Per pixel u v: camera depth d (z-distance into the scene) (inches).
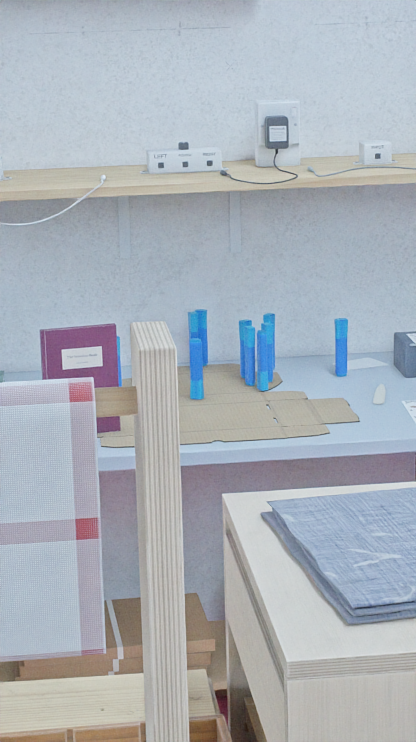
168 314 143.50
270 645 60.62
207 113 139.55
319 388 135.25
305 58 139.32
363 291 144.95
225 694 152.30
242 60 138.78
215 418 127.36
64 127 138.50
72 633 39.88
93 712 70.17
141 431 38.04
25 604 39.54
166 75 138.38
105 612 143.74
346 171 132.66
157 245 141.88
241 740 74.53
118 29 137.00
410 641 56.84
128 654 136.96
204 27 137.75
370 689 56.20
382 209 143.31
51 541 39.23
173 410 37.95
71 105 138.12
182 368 142.15
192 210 141.47
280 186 129.79
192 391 132.58
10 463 38.66
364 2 138.71
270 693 60.10
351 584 59.99
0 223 127.60
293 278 143.95
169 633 39.32
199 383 132.20
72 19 136.38
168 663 39.51
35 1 135.69
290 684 55.82
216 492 148.06
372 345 146.27
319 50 139.29
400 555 62.48
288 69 139.39
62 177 133.78
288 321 144.86
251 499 71.41
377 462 149.06
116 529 147.87
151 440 38.07
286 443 121.09
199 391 132.38
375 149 135.52
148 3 136.75
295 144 136.27
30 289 141.60
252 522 68.65
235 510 70.12
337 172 131.47
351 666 55.91
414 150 142.33
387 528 65.39
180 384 137.16
